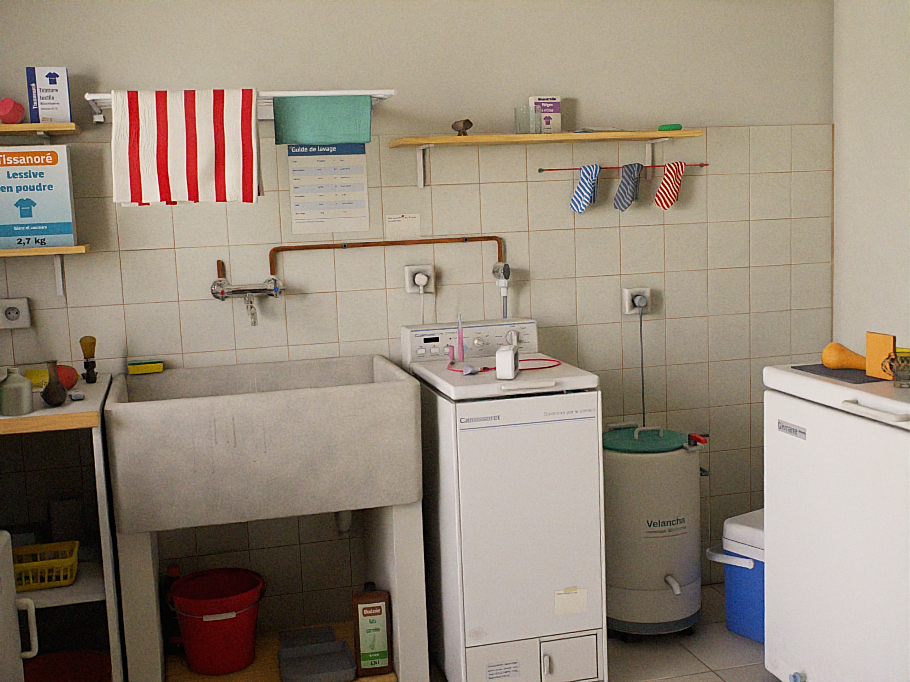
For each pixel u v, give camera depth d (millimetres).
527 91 3323
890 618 2386
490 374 2869
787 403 2732
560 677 2861
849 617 2536
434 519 2980
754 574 3168
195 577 3142
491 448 2738
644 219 3460
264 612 3299
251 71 3113
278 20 3115
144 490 2628
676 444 3173
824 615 2637
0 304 2974
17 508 3084
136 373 3071
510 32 3289
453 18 3241
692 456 3170
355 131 2825
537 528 2795
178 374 3116
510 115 3319
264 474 2696
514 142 3208
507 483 2760
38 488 3092
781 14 3505
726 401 3609
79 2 2978
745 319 3591
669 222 3483
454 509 2744
